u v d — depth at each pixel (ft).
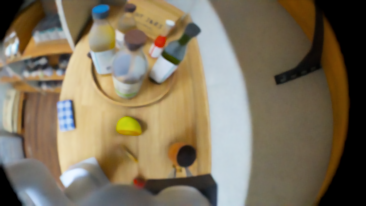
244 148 0.877
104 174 0.947
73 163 0.815
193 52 1.713
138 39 0.467
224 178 1.016
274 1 0.366
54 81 2.298
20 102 1.416
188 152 1.317
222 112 1.210
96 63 0.823
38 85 1.964
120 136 1.149
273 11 0.444
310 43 0.219
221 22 1.146
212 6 1.246
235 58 1.028
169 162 1.309
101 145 1.031
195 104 1.629
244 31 0.854
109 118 1.140
